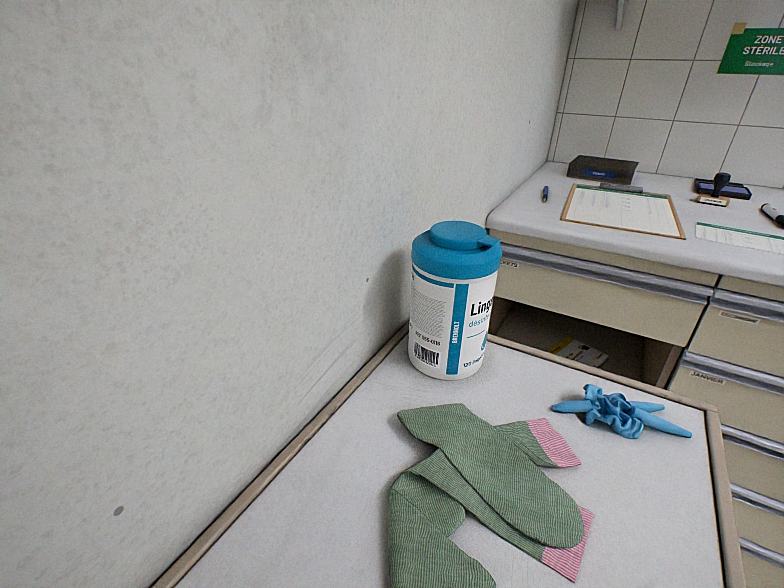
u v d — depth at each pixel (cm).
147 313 26.4
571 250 85.7
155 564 32.6
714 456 43.2
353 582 32.9
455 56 55.9
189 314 29.2
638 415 46.1
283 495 39.2
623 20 112.4
